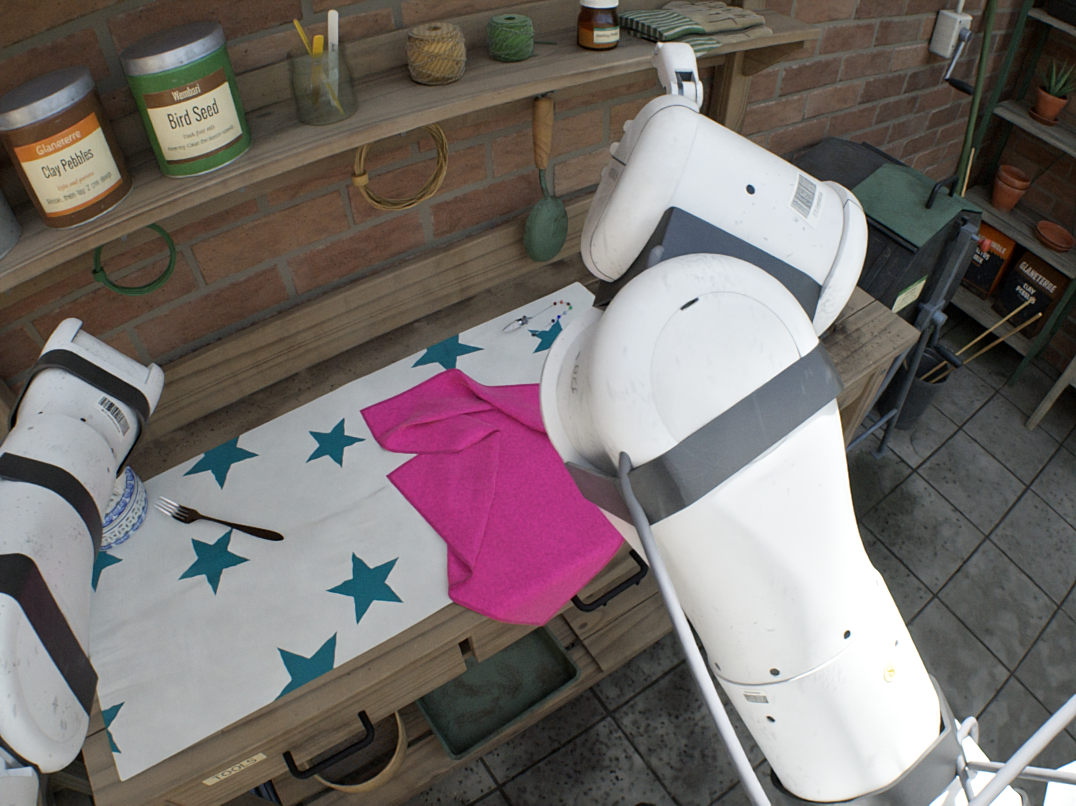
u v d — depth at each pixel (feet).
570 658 4.100
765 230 0.704
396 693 2.310
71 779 3.711
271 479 2.639
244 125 1.879
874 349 3.120
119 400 1.357
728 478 0.629
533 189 3.332
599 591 4.550
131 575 2.320
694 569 0.681
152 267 2.403
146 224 1.749
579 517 2.503
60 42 1.671
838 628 0.689
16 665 0.651
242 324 2.853
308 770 2.083
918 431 6.414
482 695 4.098
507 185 3.219
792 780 0.768
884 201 3.827
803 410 0.647
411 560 2.387
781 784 0.871
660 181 0.673
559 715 4.667
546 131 2.811
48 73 1.567
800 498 0.656
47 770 0.669
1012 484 5.909
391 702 2.343
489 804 4.225
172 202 1.757
